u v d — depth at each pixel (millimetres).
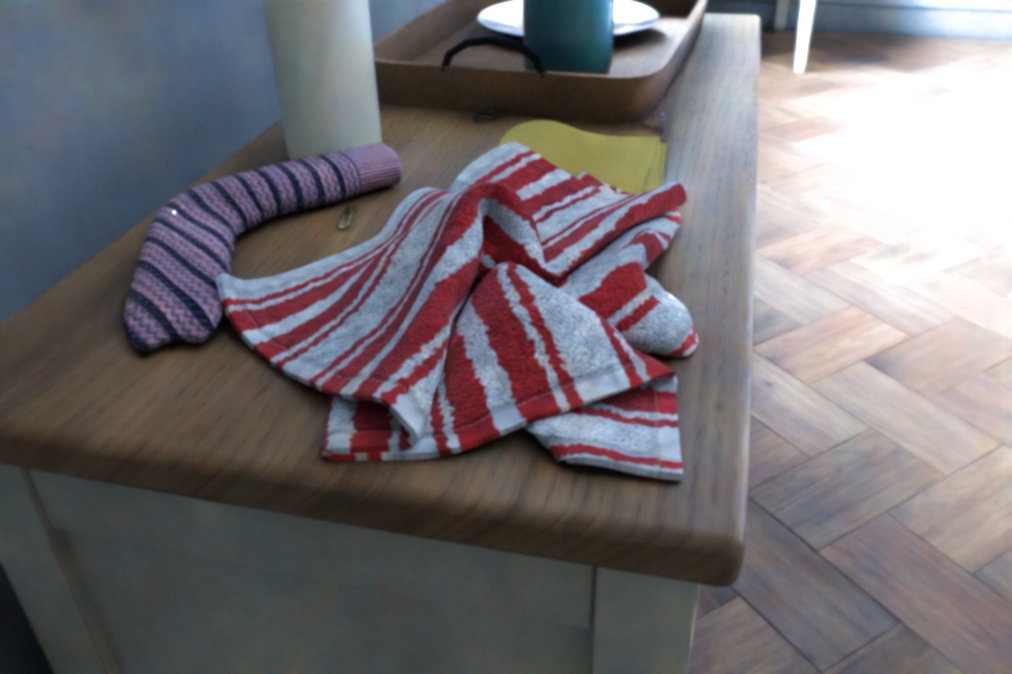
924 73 2483
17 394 432
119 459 399
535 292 420
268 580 460
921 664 846
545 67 736
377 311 457
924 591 921
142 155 679
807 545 982
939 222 1666
